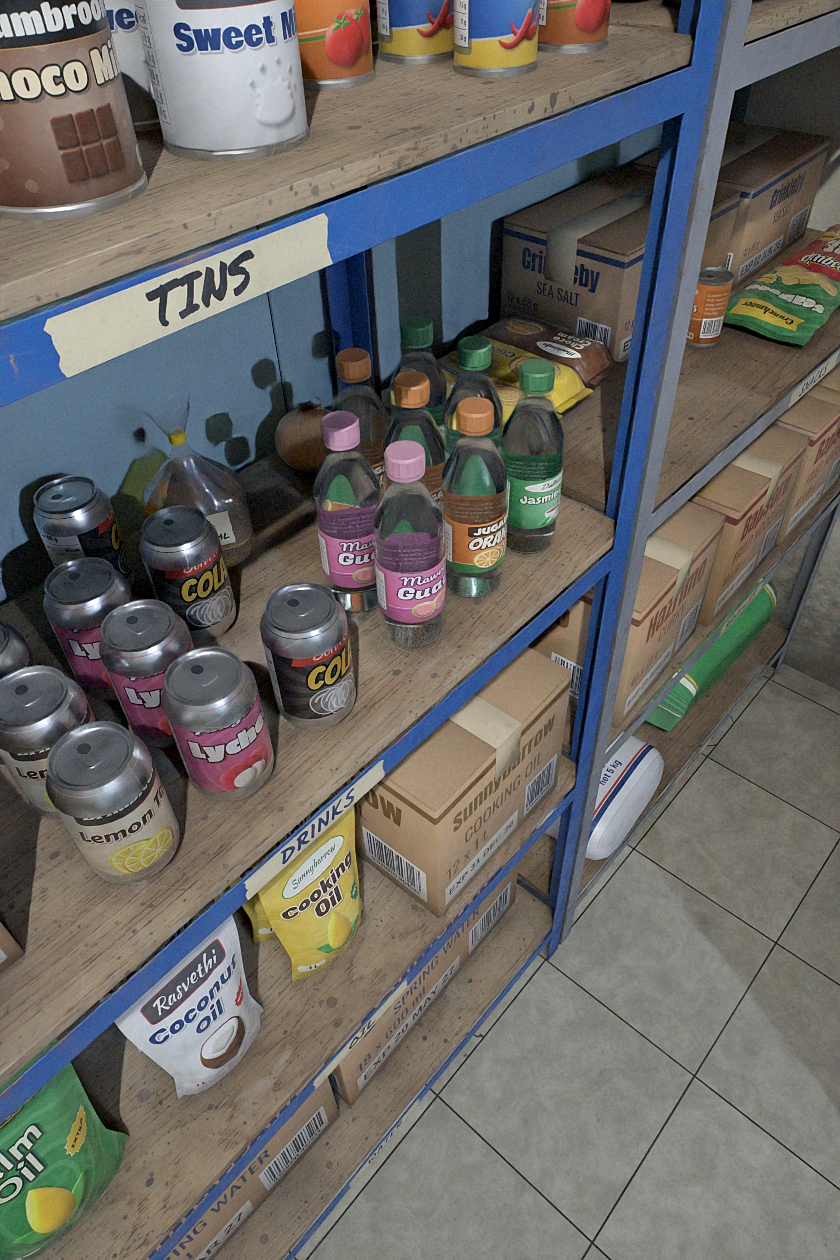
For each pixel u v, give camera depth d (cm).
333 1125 124.1
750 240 124.6
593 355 106.3
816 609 190.2
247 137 40.4
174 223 34.9
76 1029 54.2
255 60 38.5
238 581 83.1
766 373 109.7
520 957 141.3
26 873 60.8
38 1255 79.2
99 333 34.0
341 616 63.9
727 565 128.3
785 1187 128.1
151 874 59.1
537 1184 129.3
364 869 107.0
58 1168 74.0
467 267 114.0
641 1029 145.1
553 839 157.1
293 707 66.7
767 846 169.5
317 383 102.7
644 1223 125.4
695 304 112.1
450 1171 130.8
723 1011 146.8
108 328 34.1
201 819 63.6
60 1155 73.9
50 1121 71.6
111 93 34.8
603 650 98.8
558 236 106.1
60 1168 74.3
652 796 163.2
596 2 54.2
